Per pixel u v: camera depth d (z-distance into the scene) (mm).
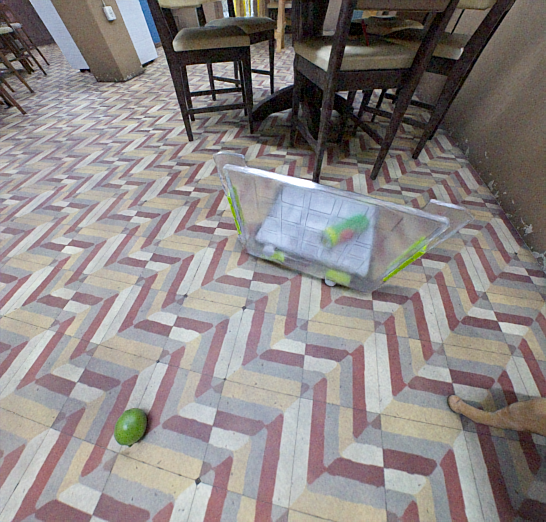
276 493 372
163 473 389
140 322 571
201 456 405
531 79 757
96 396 466
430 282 630
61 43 2111
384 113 1000
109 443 416
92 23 1627
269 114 1294
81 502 363
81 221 813
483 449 399
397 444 410
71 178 997
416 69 598
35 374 492
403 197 867
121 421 394
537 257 670
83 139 1253
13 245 745
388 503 360
